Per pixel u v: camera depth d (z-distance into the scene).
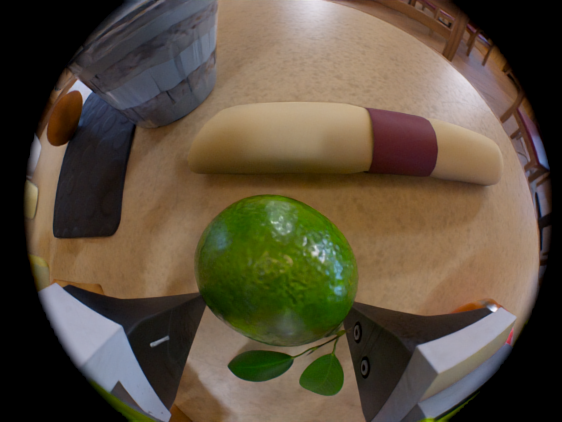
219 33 0.164
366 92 0.138
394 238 0.114
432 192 0.120
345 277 0.063
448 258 0.110
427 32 1.302
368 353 0.055
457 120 0.133
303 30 0.159
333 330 0.068
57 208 0.122
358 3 1.390
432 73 0.147
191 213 0.120
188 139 0.132
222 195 0.122
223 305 0.061
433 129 0.099
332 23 0.163
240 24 0.167
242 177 0.124
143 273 0.113
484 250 0.109
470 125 0.133
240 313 0.059
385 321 0.056
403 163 0.103
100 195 0.121
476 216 0.115
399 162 0.102
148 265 0.114
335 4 0.179
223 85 0.142
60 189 0.127
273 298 0.056
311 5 0.177
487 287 0.102
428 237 0.113
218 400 0.092
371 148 0.101
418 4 1.648
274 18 0.167
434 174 0.109
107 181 0.124
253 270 0.058
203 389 0.094
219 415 0.088
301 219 0.068
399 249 0.113
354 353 0.067
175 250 0.116
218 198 0.122
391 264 0.111
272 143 0.100
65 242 0.118
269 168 0.109
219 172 0.116
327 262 0.061
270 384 0.096
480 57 1.331
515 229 0.110
